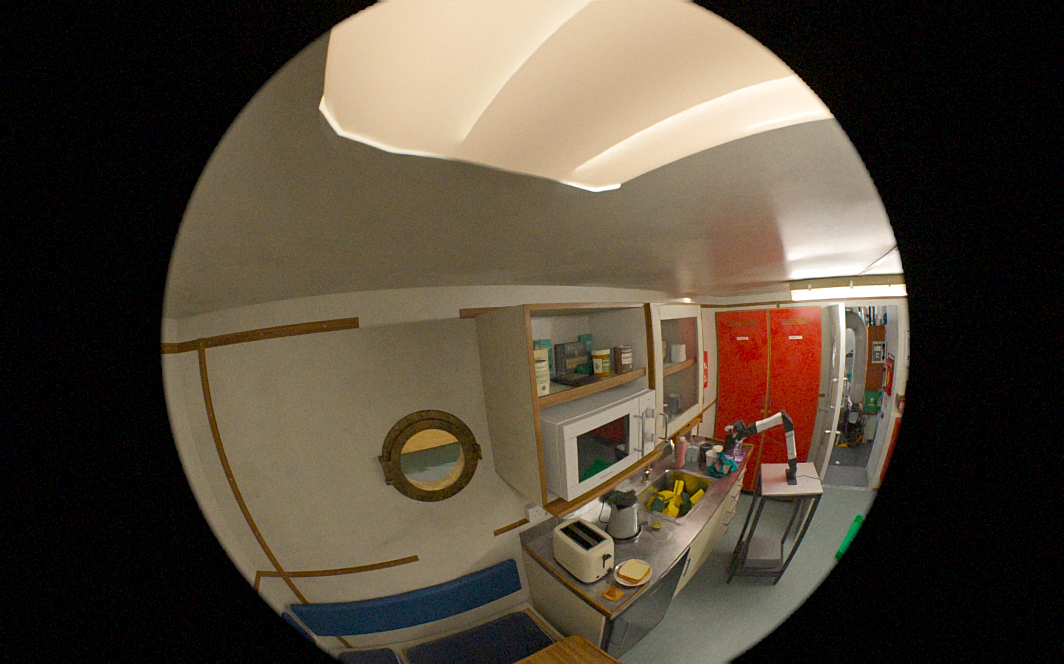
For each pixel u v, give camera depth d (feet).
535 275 3.028
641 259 2.489
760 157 0.602
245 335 1.714
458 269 2.335
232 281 1.040
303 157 0.461
